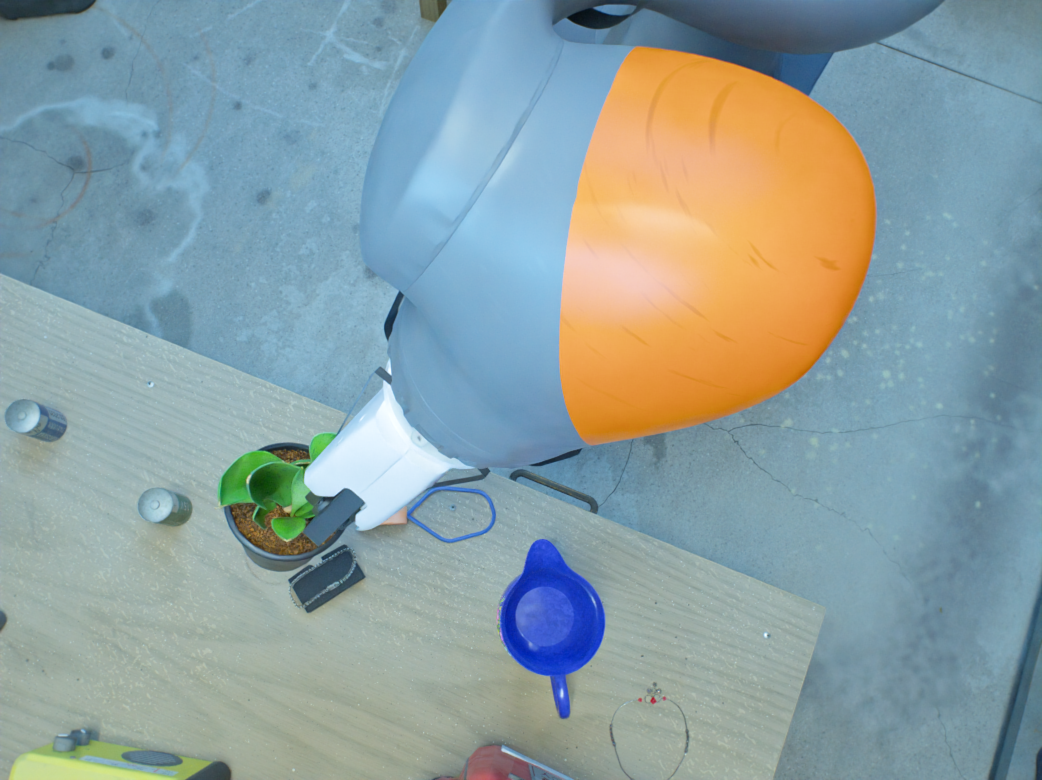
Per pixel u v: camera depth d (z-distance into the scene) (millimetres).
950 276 1854
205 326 1784
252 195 1846
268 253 1820
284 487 613
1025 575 1729
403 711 884
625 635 906
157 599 899
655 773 879
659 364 270
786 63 1139
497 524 925
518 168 263
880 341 1820
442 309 292
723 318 258
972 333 1829
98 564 905
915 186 1894
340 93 1900
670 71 277
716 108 265
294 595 904
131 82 1891
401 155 272
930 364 1813
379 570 912
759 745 887
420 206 269
